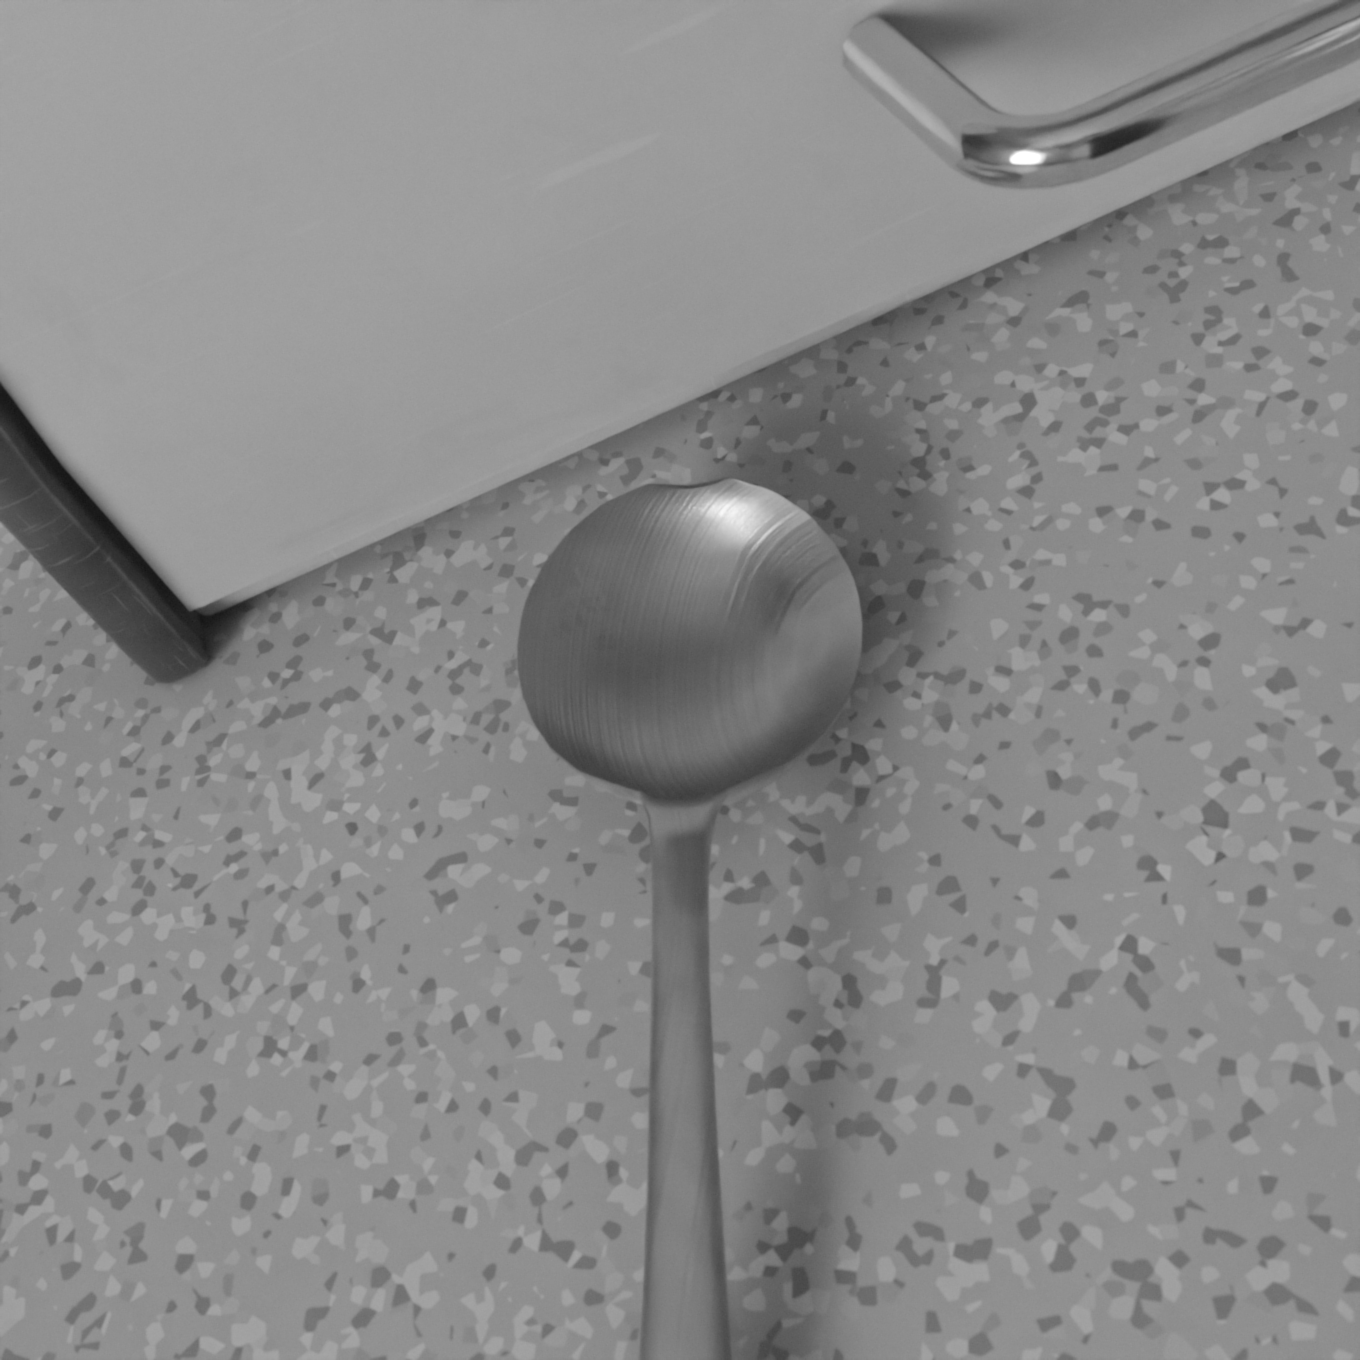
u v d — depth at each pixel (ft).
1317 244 0.813
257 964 0.782
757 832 0.744
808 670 0.754
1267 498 0.754
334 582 0.880
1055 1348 0.611
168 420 0.767
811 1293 0.644
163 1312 0.712
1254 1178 0.620
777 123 0.741
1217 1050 0.646
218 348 0.751
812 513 0.818
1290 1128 0.625
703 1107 0.639
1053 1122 0.650
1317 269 0.806
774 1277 0.650
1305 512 0.746
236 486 0.804
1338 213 0.818
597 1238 0.677
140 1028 0.782
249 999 0.774
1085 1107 0.649
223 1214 0.726
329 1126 0.732
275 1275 0.706
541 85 0.711
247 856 0.812
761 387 0.865
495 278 0.759
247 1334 0.697
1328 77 0.800
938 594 0.777
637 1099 0.700
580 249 0.760
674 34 0.709
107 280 0.723
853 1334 0.633
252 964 0.782
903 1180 0.655
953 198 0.793
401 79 0.698
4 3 0.664
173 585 0.838
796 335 0.828
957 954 0.692
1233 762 0.699
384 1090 0.733
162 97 0.686
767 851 0.738
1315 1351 0.588
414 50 0.692
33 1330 0.724
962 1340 0.621
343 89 0.696
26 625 0.926
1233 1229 0.614
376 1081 0.737
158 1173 0.744
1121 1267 0.618
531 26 0.696
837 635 0.748
